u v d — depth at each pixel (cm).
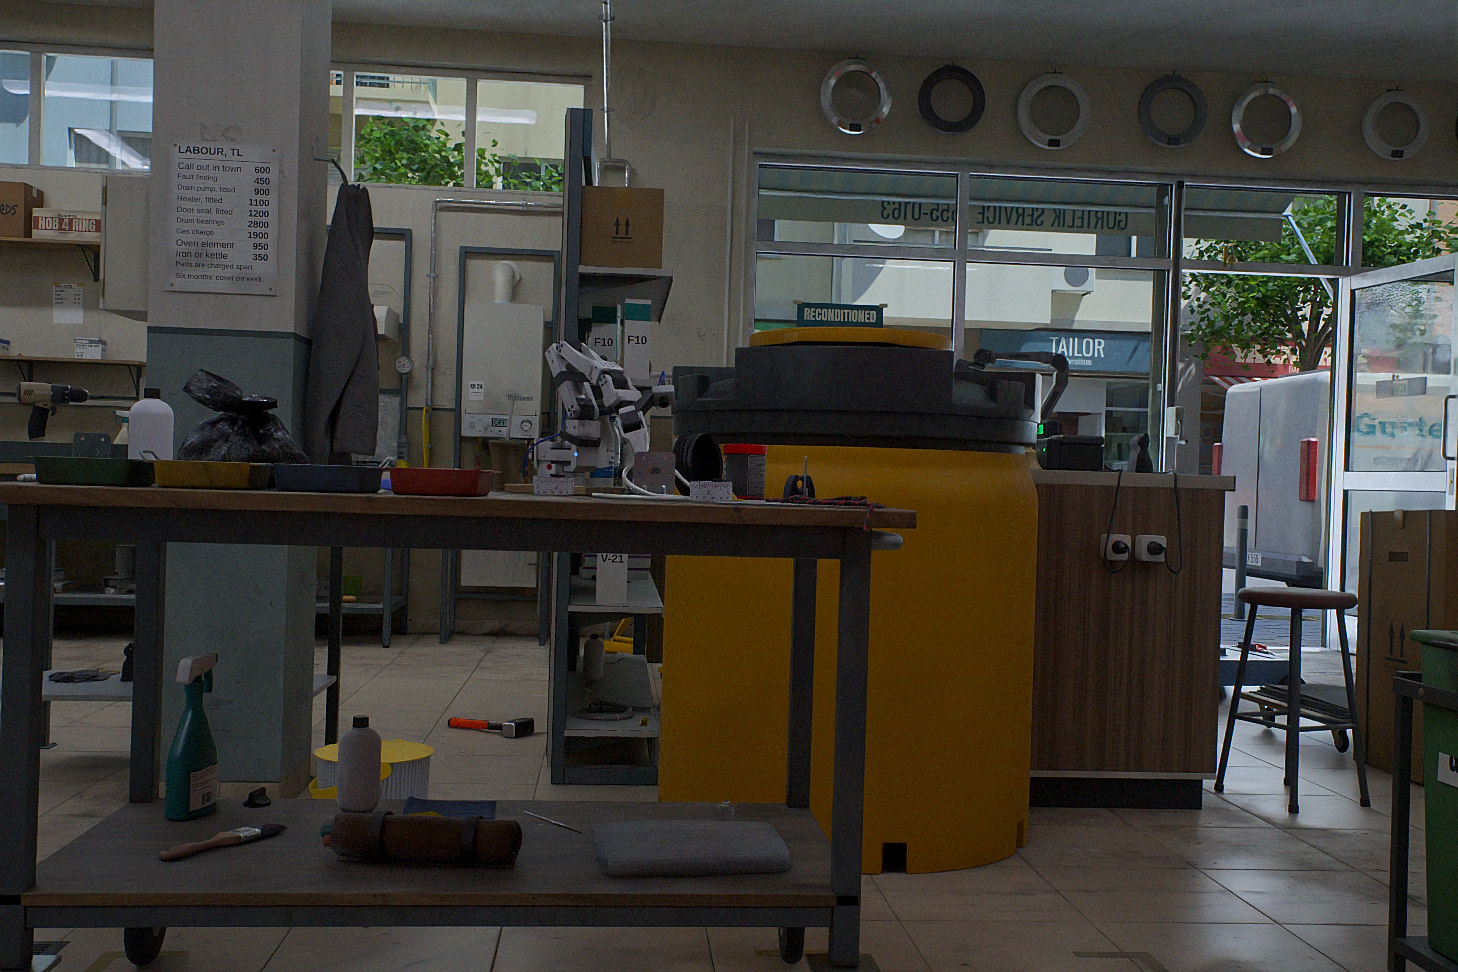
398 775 304.5
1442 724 252.5
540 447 237.4
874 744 315.6
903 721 316.4
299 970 246.4
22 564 189.8
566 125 396.7
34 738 191.7
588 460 233.7
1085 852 342.4
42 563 192.3
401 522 194.5
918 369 316.3
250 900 192.8
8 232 710.1
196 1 350.9
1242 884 319.3
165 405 243.5
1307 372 1320.0
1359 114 796.6
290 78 353.0
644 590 455.4
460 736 466.1
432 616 754.9
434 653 674.9
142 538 191.6
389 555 688.7
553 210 758.3
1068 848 345.6
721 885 202.4
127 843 216.0
